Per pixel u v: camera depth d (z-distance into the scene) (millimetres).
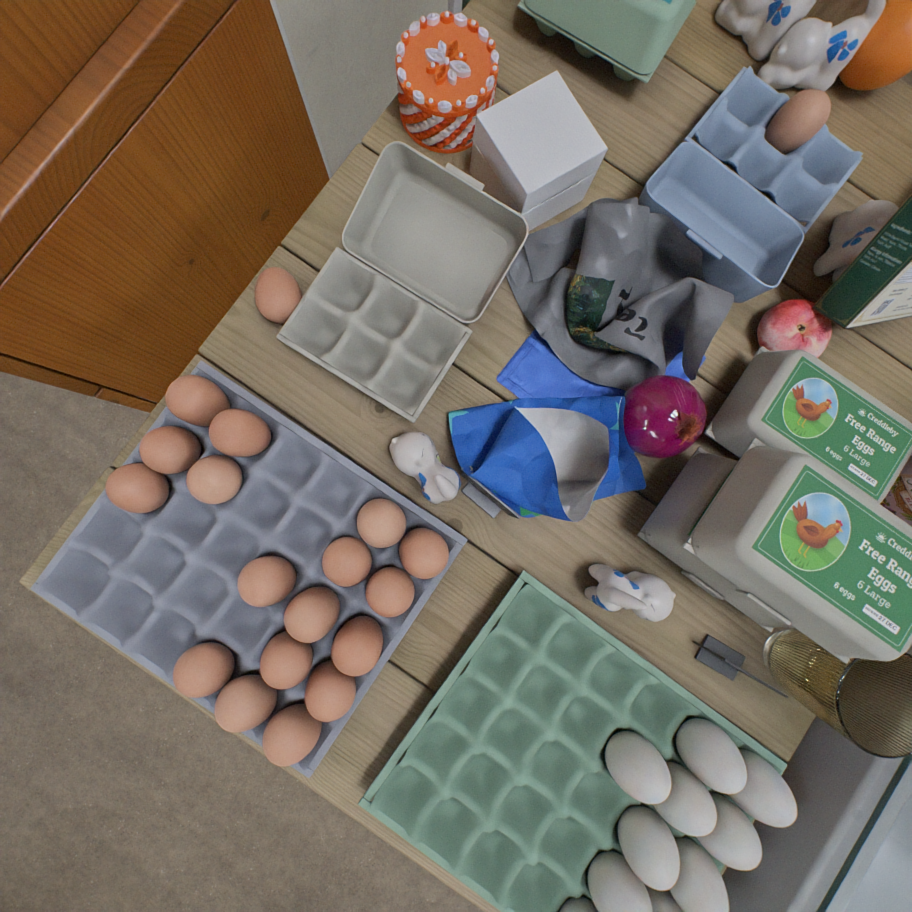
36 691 1148
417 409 396
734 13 449
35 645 1156
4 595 1161
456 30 404
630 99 458
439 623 414
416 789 397
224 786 1148
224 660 363
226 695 350
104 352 537
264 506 412
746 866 339
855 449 367
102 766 1141
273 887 1136
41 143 371
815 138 430
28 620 1159
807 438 366
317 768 401
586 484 424
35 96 361
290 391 424
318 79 702
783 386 368
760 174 443
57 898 1116
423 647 412
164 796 1141
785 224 422
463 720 392
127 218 460
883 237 353
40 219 392
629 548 425
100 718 1149
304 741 350
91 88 376
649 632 421
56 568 380
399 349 394
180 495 390
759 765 368
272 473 397
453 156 447
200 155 488
